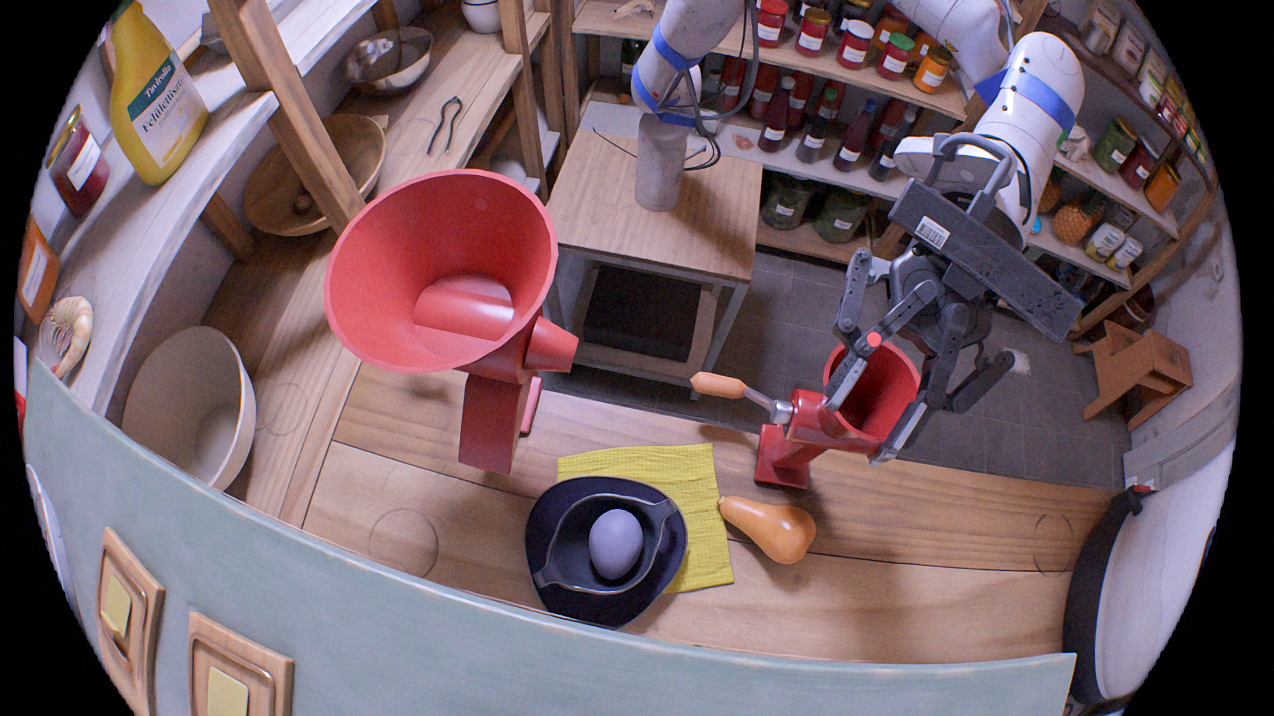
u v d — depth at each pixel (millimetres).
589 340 1493
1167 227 1027
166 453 555
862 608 554
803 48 1109
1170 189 940
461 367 448
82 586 107
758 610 555
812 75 1337
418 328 430
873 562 579
